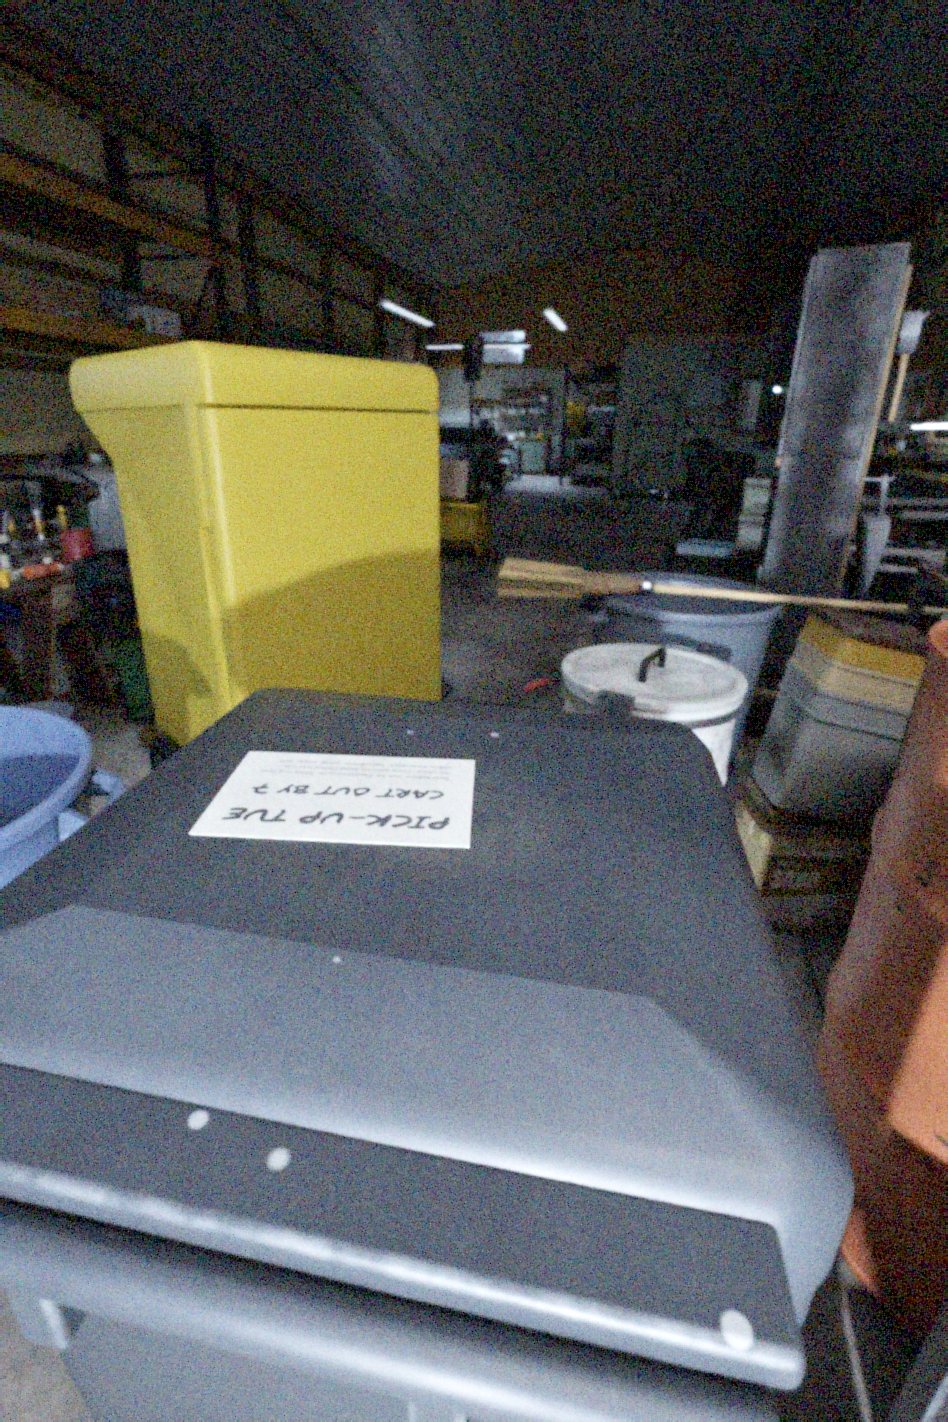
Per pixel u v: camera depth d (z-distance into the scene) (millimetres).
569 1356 246
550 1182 286
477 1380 242
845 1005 1009
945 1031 814
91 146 6507
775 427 2667
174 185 7644
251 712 699
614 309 15485
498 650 3705
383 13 6119
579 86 7988
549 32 6854
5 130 5660
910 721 919
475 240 12979
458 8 6247
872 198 9596
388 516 2023
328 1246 263
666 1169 285
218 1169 289
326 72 6880
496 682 3247
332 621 1942
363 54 6692
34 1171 287
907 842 870
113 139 6250
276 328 9750
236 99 7043
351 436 1845
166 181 7517
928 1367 575
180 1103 317
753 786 1663
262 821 495
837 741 1463
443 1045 328
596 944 384
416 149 8874
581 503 10835
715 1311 245
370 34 6381
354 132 8165
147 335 5568
